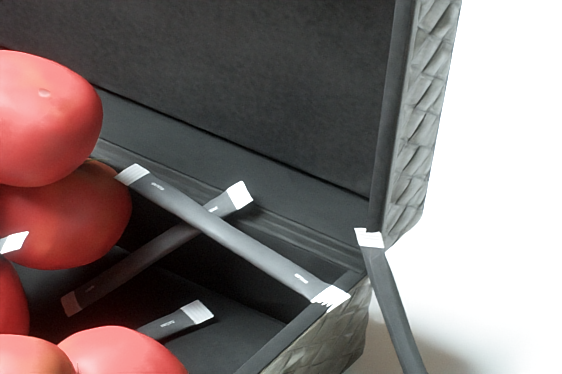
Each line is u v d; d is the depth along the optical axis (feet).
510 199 2.344
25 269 2.181
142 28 1.959
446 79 1.743
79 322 2.109
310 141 1.945
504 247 2.268
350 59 1.776
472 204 2.334
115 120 2.095
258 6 1.794
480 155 2.417
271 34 1.821
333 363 2.018
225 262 2.084
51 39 2.101
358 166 1.930
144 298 2.144
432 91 1.718
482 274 2.227
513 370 2.095
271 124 1.964
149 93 2.069
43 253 1.940
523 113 2.493
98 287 2.082
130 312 2.124
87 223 1.940
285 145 1.984
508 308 2.179
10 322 1.947
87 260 1.998
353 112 1.850
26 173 1.821
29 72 1.821
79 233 1.941
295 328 1.847
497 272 2.230
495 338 2.137
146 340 1.870
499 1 2.717
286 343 1.830
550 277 2.224
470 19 2.677
